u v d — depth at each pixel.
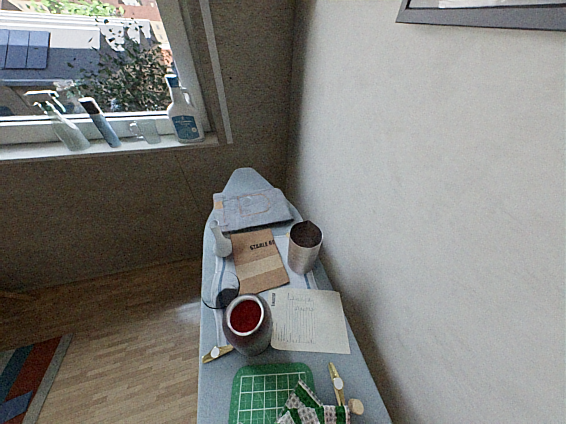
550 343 0.207
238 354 0.438
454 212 0.277
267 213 0.720
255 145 1.012
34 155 0.791
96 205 1.020
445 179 0.281
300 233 0.567
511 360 0.243
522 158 0.204
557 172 0.184
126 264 1.420
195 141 0.922
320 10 0.528
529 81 0.191
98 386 1.016
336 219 0.639
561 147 0.179
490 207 0.236
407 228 0.362
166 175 1.001
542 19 0.165
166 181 1.026
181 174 1.019
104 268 1.388
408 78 0.312
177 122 0.844
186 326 1.218
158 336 1.176
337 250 0.671
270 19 0.685
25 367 1.054
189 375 1.057
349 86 0.459
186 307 1.295
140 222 1.176
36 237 1.064
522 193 0.208
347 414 0.361
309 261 0.523
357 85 0.432
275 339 0.457
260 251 0.623
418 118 0.306
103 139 0.909
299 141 0.866
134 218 1.143
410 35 0.298
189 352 1.127
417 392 0.410
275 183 1.238
